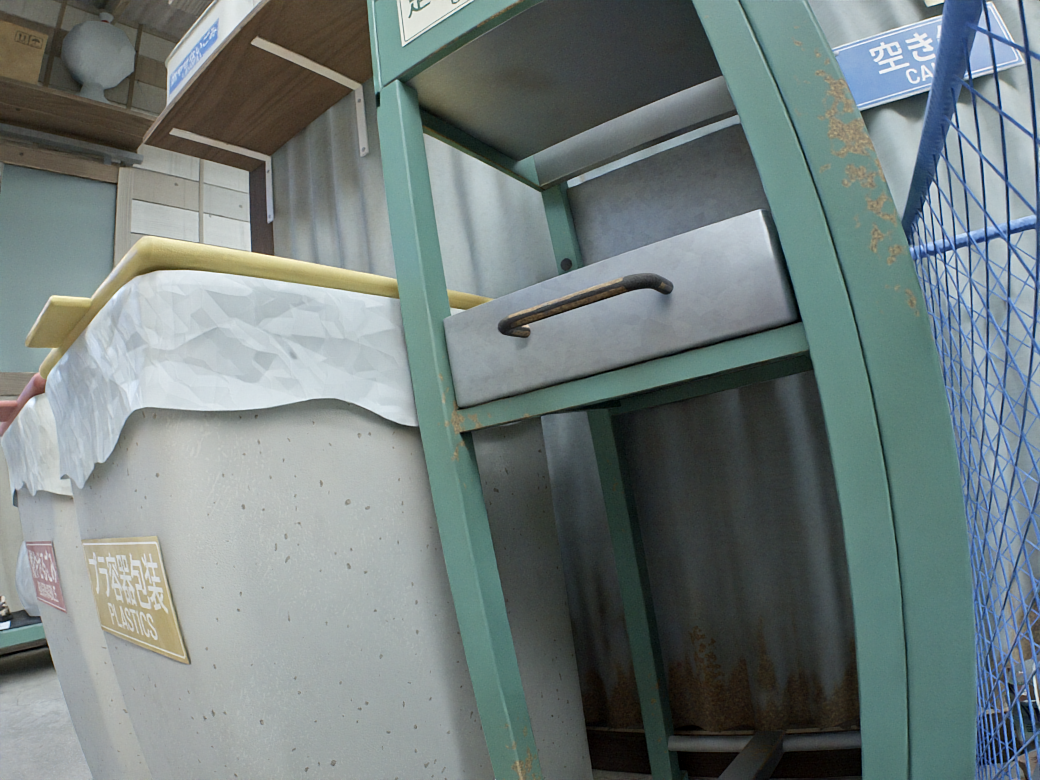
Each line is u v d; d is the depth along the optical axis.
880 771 0.223
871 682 0.231
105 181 2.072
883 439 0.235
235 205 2.782
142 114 2.050
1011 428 0.433
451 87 0.424
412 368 0.382
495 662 0.349
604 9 0.357
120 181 2.134
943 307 0.460
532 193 0.711
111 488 0.313
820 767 0.502
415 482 0.409
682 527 0.599
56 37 1.904
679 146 0.550
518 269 0.718
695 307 0.290
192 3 0.909
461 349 0.369
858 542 0.239
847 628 0.515
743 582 0.564
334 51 0.766
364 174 0.859
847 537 0.242
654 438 0.626
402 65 0.393
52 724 0.862
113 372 0.284
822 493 0.534
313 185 0.930
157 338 0.265
